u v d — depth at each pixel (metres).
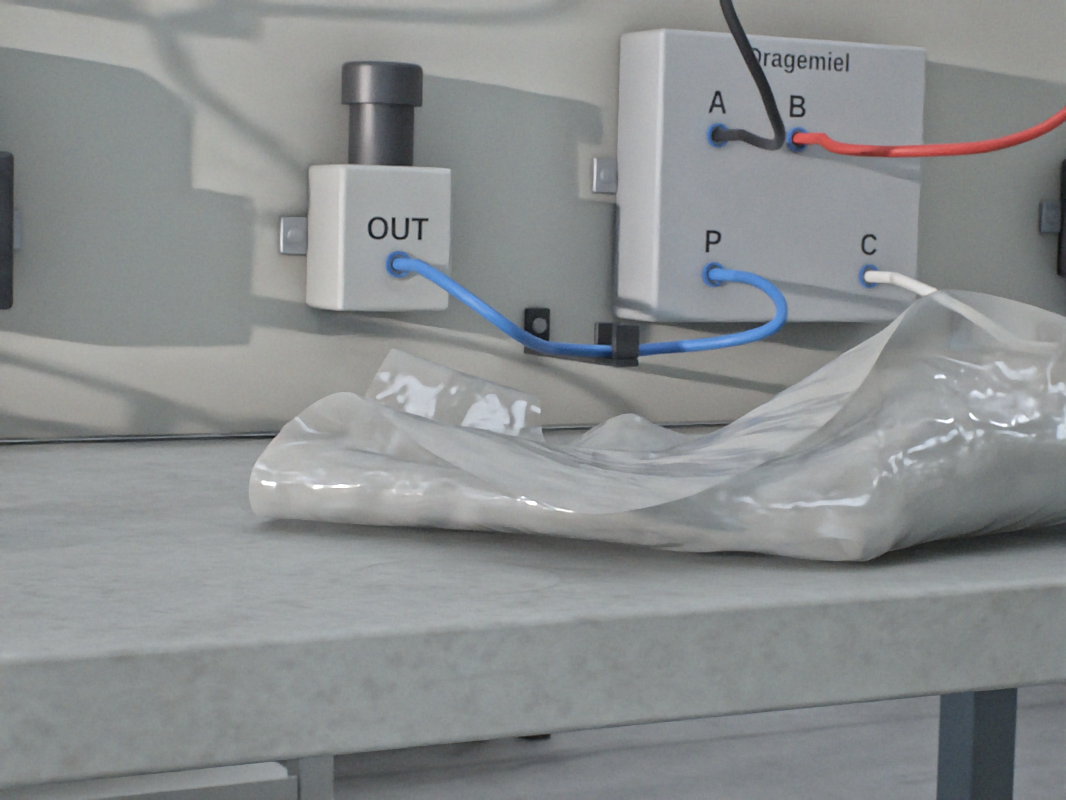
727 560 0.728
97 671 0.558
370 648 0.594
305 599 0.635
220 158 1.054
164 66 1.037
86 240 1.026
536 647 0.618
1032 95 1.285
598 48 1.146
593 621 0.626
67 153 1.019
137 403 1.045
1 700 0.547
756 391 1.211
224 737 0.576
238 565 0.692
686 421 1.191
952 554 0.755
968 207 1.269
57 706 0.554
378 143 1.052
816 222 1.166
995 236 1.281
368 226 1.045
